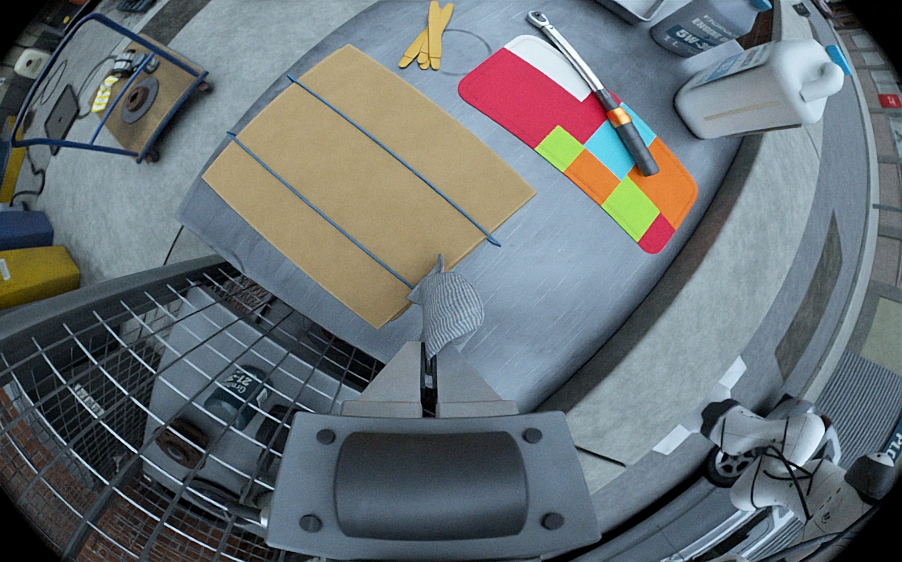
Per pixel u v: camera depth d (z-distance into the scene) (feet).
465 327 0.442
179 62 2.022
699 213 1.222
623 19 0.931
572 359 1.315
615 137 1.094
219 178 0.899
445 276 0.536
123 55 1.741
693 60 1.018
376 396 0.393
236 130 0.948
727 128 0.889
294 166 0.927
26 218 2.088
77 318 0.549
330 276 1.026
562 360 1.309
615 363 1.159
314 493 0.211
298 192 0.949
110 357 0.578
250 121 0.947
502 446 0.230
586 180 1.127
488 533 0.175
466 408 0.375
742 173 1.063
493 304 1.212
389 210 0.996
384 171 0.965
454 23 0.924
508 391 1.318
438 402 0.390
